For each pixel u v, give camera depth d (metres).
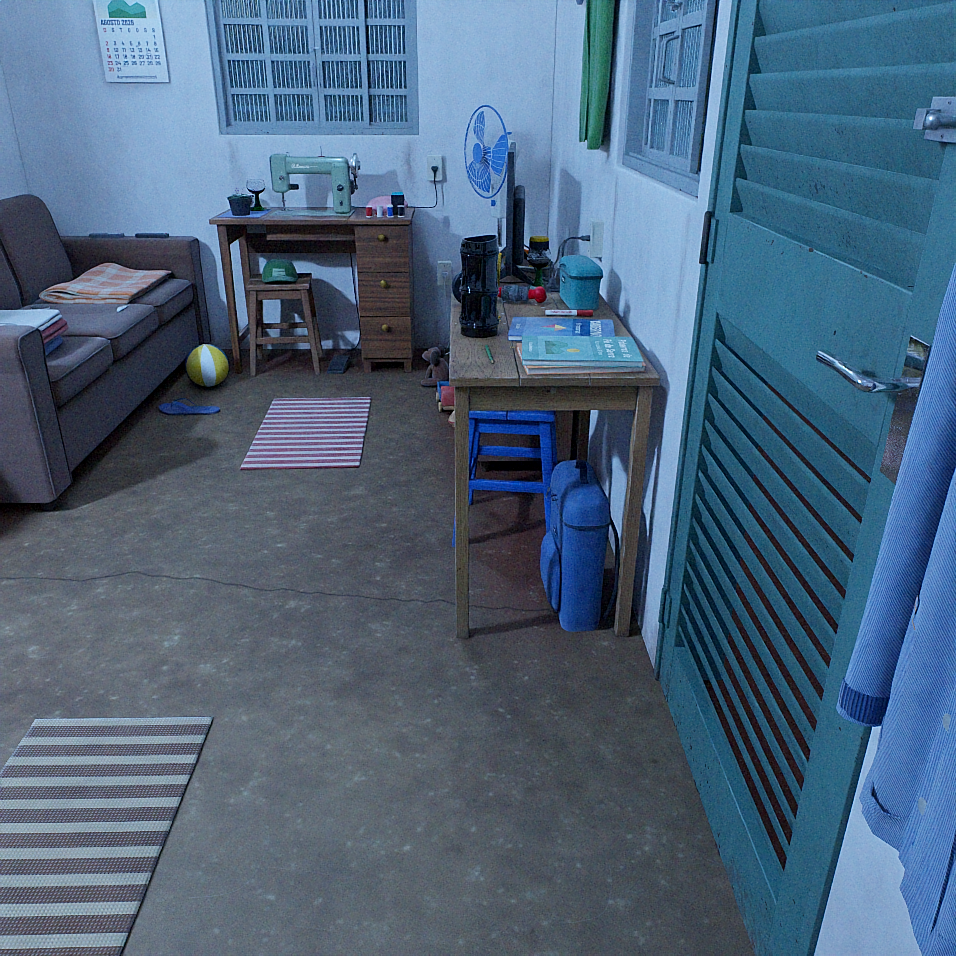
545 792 1.721
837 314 1.074
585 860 1.570
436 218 4.400
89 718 1.914
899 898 0.932
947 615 0.671
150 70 4.064
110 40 4.008
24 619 2.280
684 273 1.790
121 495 2.978
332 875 1.539
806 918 1.166
